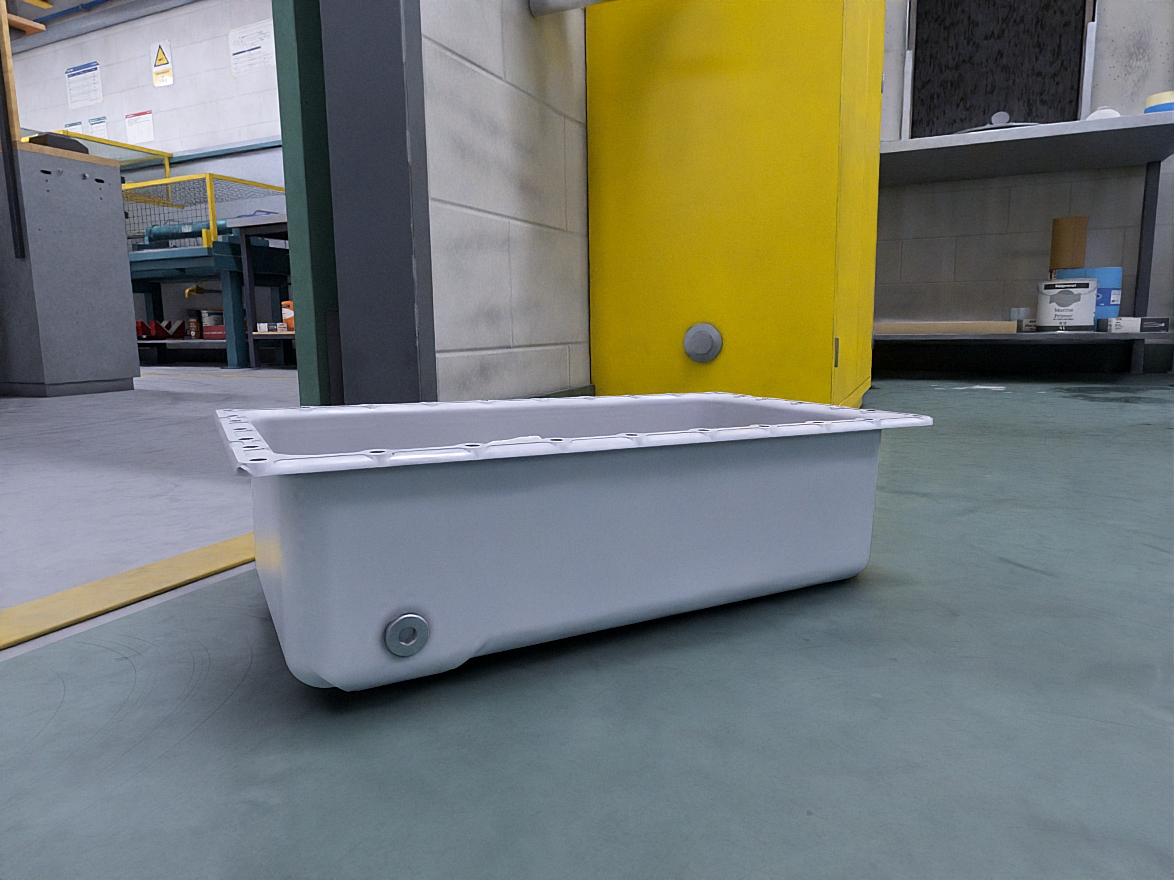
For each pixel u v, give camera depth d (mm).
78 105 5679
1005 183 3196
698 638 556
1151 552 742
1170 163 2951
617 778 387
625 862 326
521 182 1170
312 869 325
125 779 392
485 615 486
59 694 485
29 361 2703
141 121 5407
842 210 1272
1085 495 982
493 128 1090
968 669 501
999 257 3243
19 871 326
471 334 1062
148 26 5250
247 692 484
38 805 372
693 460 553
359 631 447
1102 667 501
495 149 1097
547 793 375
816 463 616
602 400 809
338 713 456
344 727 440
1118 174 3026
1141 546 762
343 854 334
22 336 2700
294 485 426
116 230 2887
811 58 1193
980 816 353
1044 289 2678
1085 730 425
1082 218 2916
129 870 326
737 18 1233
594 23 1337
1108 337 2510
